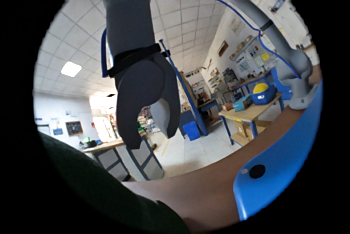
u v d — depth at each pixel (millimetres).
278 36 115
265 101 699
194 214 54
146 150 1337
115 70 83
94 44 1696
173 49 3860
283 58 134
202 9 2134
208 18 2606
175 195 106
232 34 2847
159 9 1753
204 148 1781
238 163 128
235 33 2663
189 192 107
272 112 1424
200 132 2905
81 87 2777
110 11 66
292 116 116
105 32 90
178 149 2283
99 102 5142
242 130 1144
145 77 93
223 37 3465
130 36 81
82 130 2651
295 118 102
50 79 1173
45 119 945
